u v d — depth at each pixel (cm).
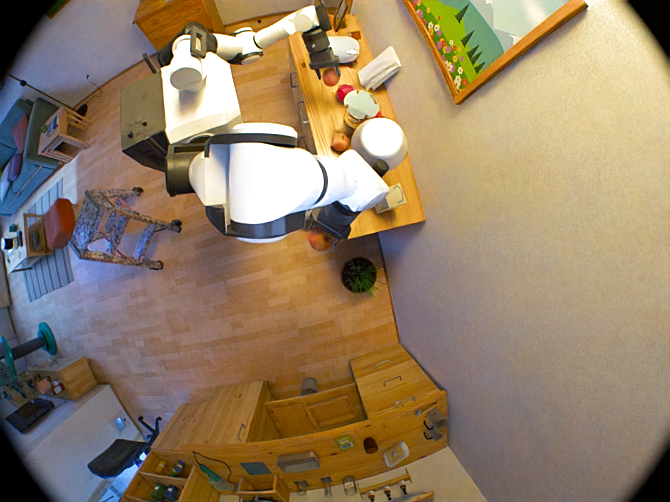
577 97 20.8
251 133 18.5
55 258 133.8
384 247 176.0
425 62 59.3
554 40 18.3
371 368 162.6
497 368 65.1
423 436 109.5
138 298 159.6
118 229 107.3
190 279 167.3
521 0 17.6
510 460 52.4
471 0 28.0
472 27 33.5
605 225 23.9
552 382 39.3
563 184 31.8
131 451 103.7
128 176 149.0
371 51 90.4
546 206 38.0
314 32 49.8
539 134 33.4
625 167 16.7
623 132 14.8
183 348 169.7
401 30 61.1
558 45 18.2
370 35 83.5
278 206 22.3
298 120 170.1
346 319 188.9
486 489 65.4
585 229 28.8
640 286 16.9
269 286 177.8
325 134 91.3
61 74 66.8
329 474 102.9
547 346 42.2
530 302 48.2
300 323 183.6
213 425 116.4
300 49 85.2
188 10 86.1
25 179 84.2
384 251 178.7
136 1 62.5
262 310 178.3
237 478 94.7
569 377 33.7
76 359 131.6
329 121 91.0
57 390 87.4
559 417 34.5
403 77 76.1
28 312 121.2
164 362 167.2
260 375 182.1
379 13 66.9
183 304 167.6
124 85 134.3
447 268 91.8
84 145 127.3
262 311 178.4
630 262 19.1
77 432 78.4
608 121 16.8
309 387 170.8
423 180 92.4
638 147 12.9
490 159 51.6
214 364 175.2
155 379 166.2
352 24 87.1
